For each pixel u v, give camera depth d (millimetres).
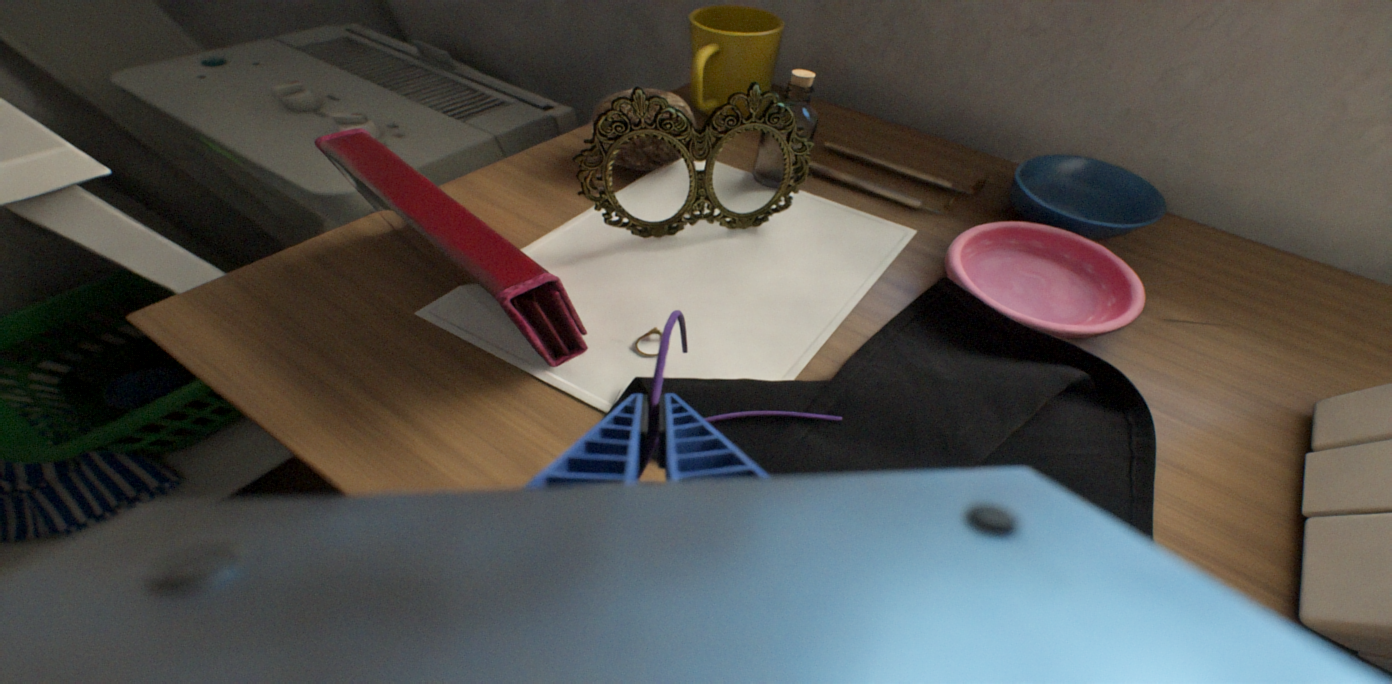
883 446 244
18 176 269
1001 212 392
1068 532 60
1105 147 422
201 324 270
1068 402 276
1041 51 391
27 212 294
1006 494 69
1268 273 367
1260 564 227
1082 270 336
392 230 329
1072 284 331
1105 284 324
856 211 377
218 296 283
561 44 678
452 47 825
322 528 54
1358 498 221
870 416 254
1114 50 366
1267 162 371
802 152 304
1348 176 353
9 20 539
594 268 317
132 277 724
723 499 64
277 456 700
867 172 416
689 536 56
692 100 407
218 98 485
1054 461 249
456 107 512
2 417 588
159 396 707
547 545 53
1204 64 346
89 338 727
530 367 266
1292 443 271
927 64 444
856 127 465
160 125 672
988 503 63
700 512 61
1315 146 350
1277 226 402
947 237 367
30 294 737
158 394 707
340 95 505
